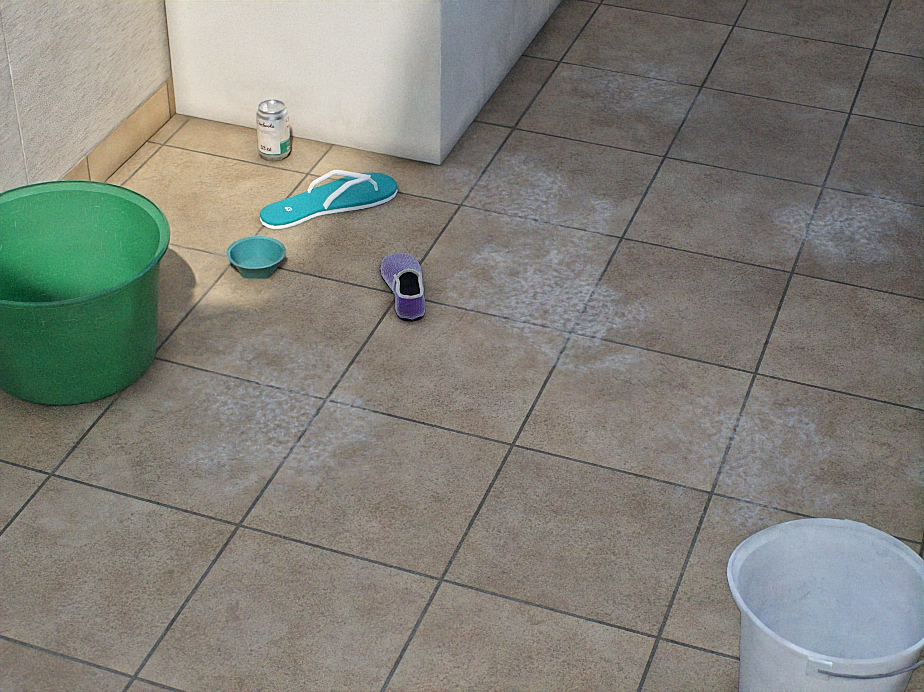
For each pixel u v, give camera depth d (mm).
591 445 2716
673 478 2654
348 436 2727
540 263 3140
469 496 2614
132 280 2660
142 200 2867
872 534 2207
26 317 2640
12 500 2593
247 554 2503
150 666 2322
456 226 3240
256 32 3395
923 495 2627
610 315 3008
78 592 2435
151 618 2395
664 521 2573
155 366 2871
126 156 3418
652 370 2879
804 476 2661
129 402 2791
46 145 3122
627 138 3523
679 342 2945
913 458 2699
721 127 3567
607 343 2940
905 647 2194
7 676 2303
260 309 3010
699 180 3390
